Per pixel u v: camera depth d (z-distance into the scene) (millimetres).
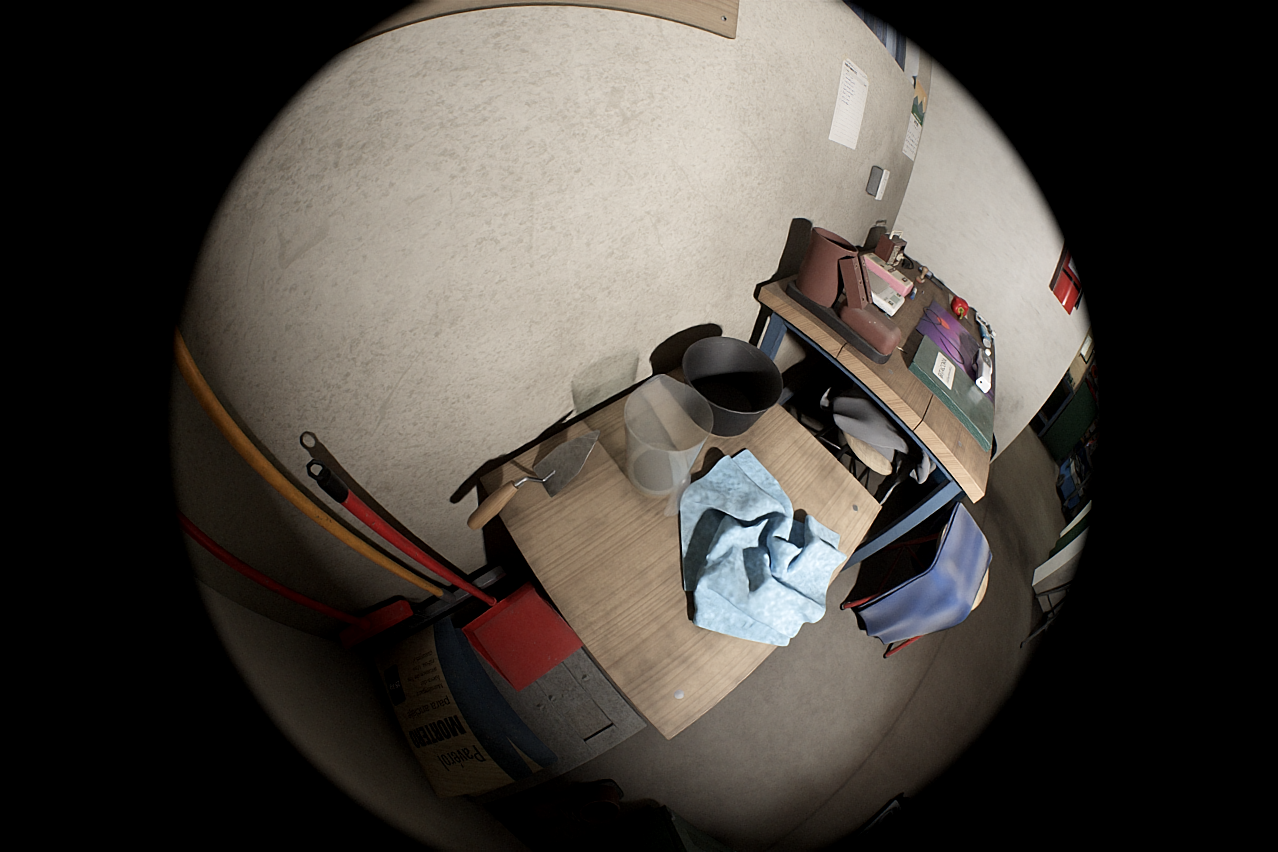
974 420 508
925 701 669
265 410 231
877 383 585
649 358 683
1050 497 1198
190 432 130
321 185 156
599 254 438
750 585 437
